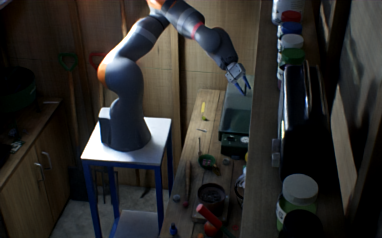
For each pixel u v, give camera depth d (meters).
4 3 2.341
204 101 2.722
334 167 0.995
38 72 3.017
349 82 1.142
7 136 2.711
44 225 2.919
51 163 2.952
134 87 2.151
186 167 2.204
